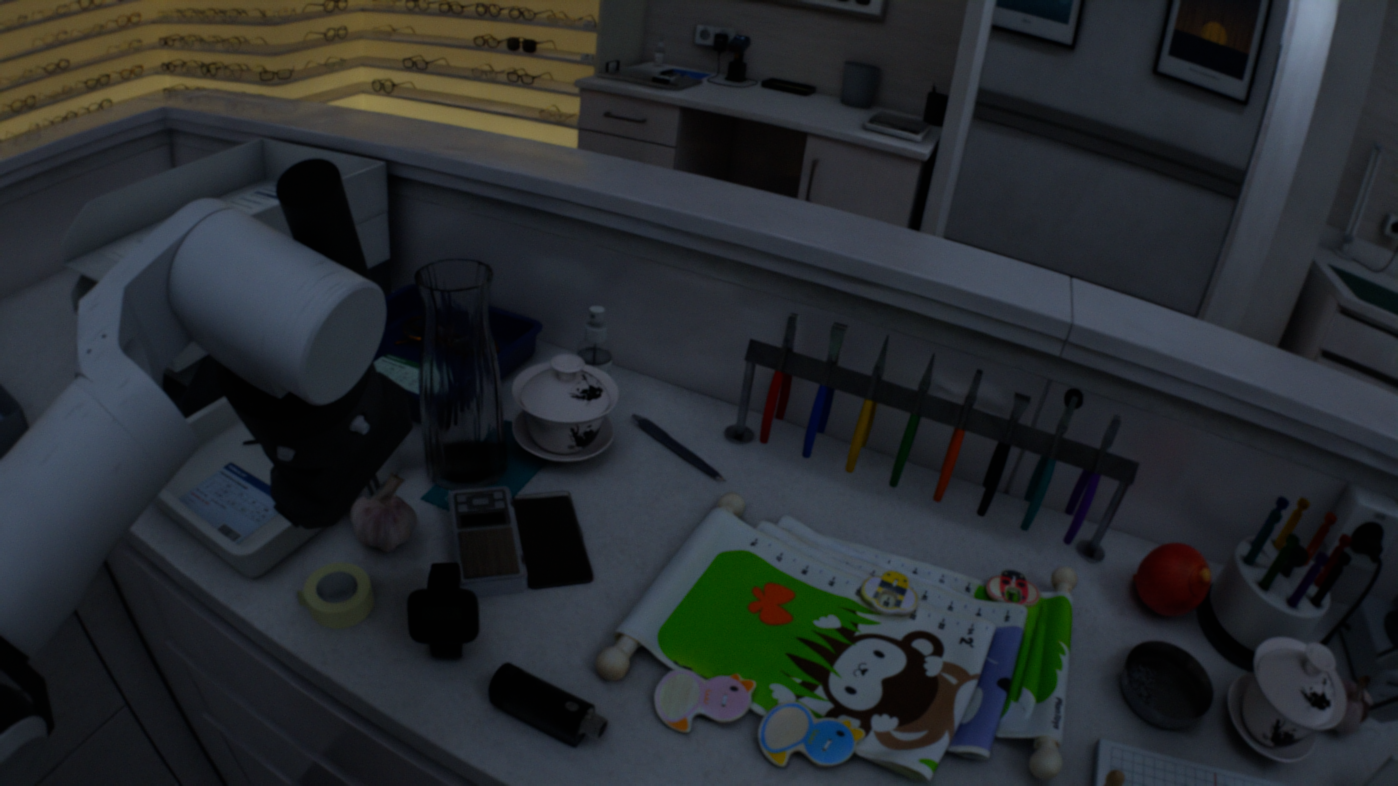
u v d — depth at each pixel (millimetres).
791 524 712
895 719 538
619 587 645
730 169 2921
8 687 209
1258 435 658
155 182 850
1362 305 1659
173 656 730
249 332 328
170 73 2900
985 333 732
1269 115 2059
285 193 355
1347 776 480
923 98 2540
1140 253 3586
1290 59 1896
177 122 1102
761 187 2903
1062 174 3598
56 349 830
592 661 575
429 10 2848
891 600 640
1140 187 3449
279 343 325
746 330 856
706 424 862
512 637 585
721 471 794
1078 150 3511
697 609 615
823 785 499
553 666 566
